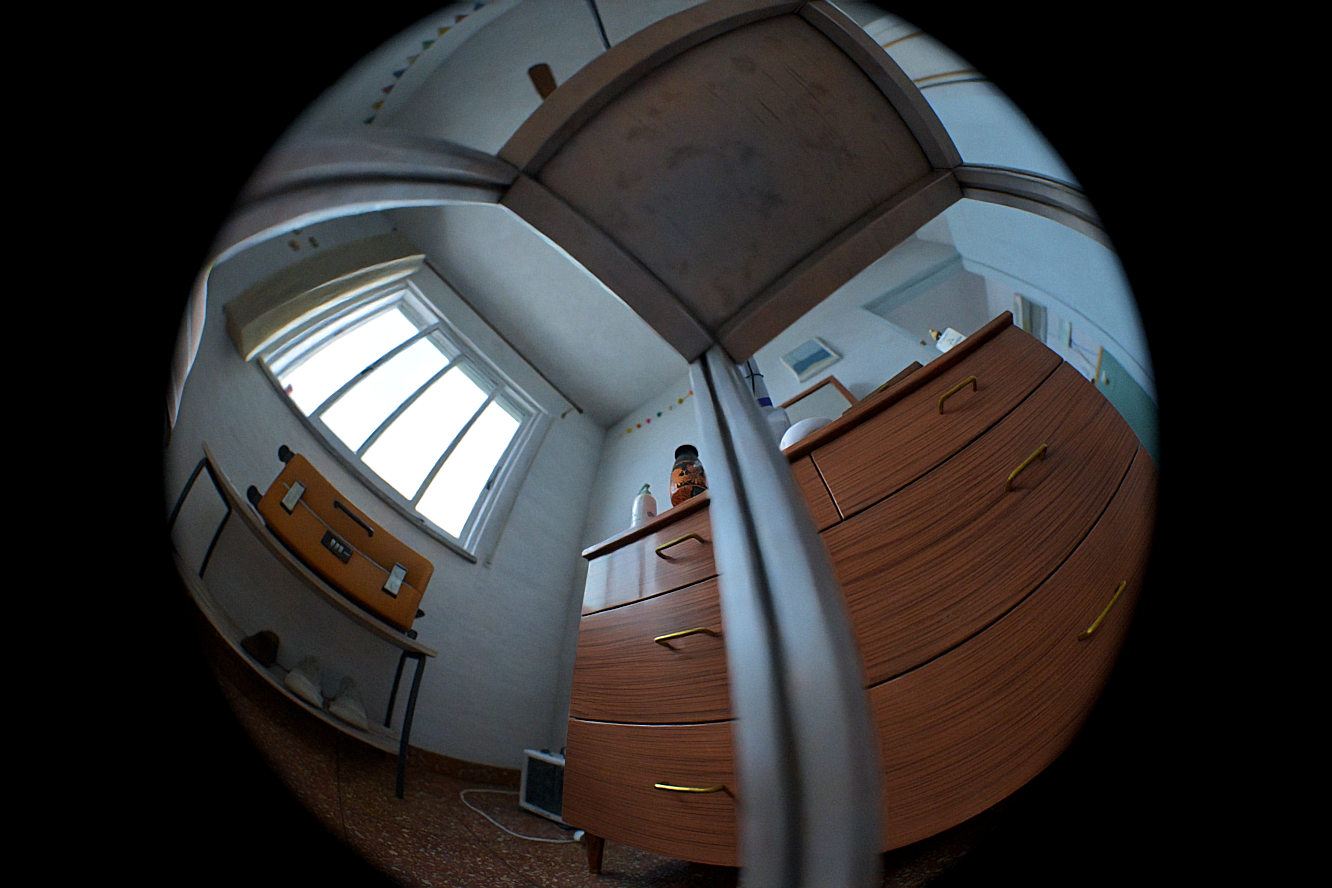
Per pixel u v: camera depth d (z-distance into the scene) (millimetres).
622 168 198
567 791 311
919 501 321
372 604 424
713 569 495
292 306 479
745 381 265
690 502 617
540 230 208
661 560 587
